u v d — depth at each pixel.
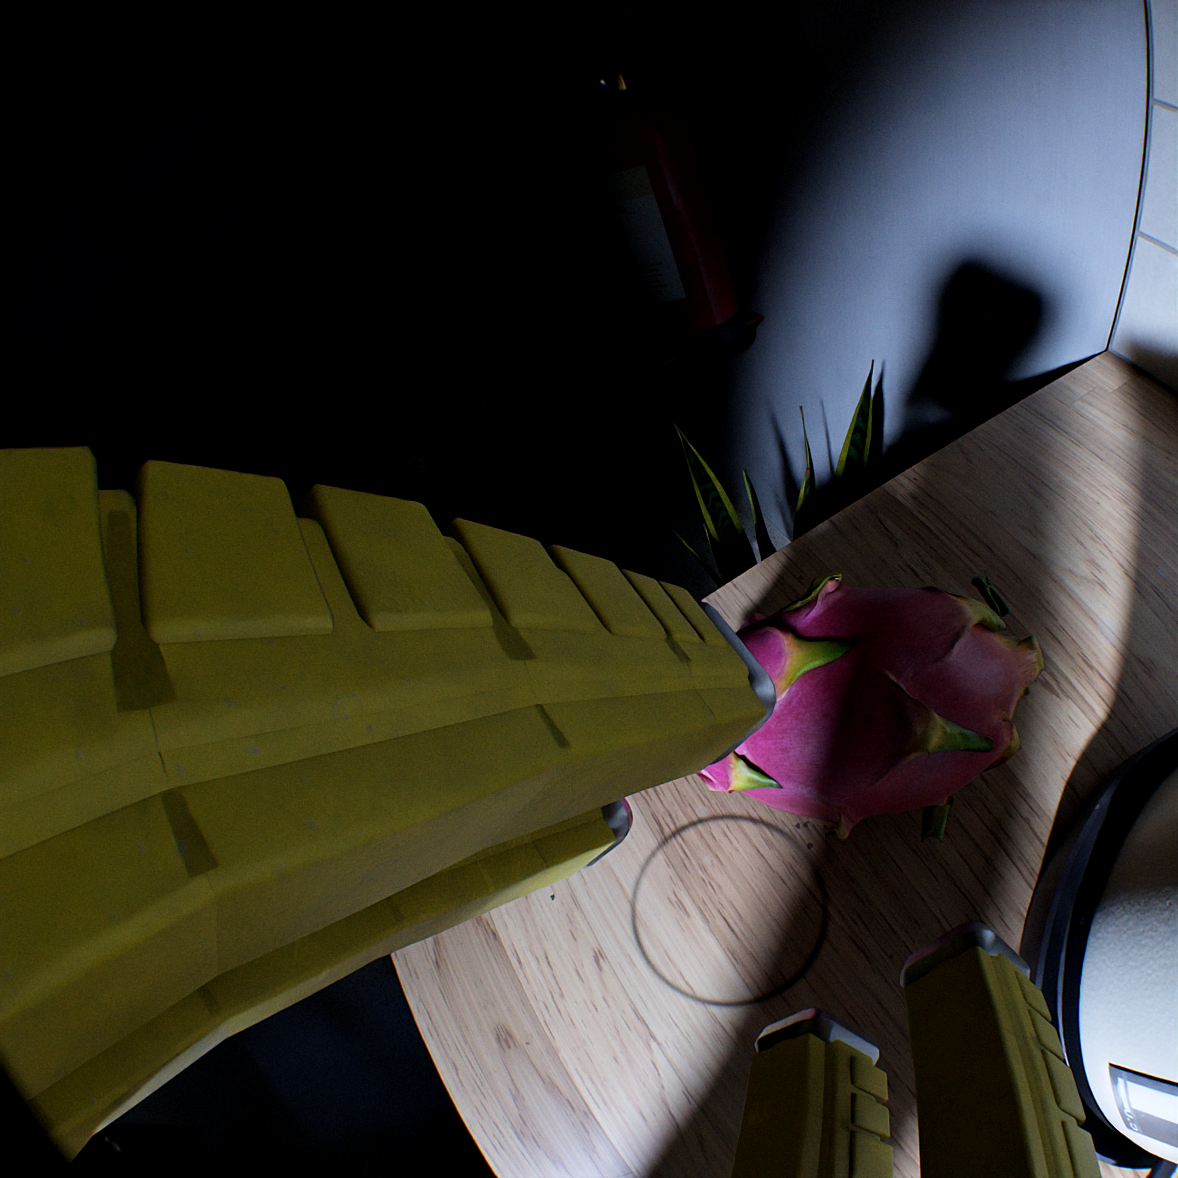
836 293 0.523
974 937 0.058
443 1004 0.169
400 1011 0.962
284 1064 0.880
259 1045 0.915
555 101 0.626
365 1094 0.834
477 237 0.955
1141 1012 0.072
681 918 0.173
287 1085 0.839
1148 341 0.231
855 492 0.597
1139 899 0.094
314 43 0.400
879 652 0.124
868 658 0.124
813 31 0.225
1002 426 0.251
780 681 0.131
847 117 0.298
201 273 0.784
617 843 0.073
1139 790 0.140
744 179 0.483
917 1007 0.054
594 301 1.387
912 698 0.116
